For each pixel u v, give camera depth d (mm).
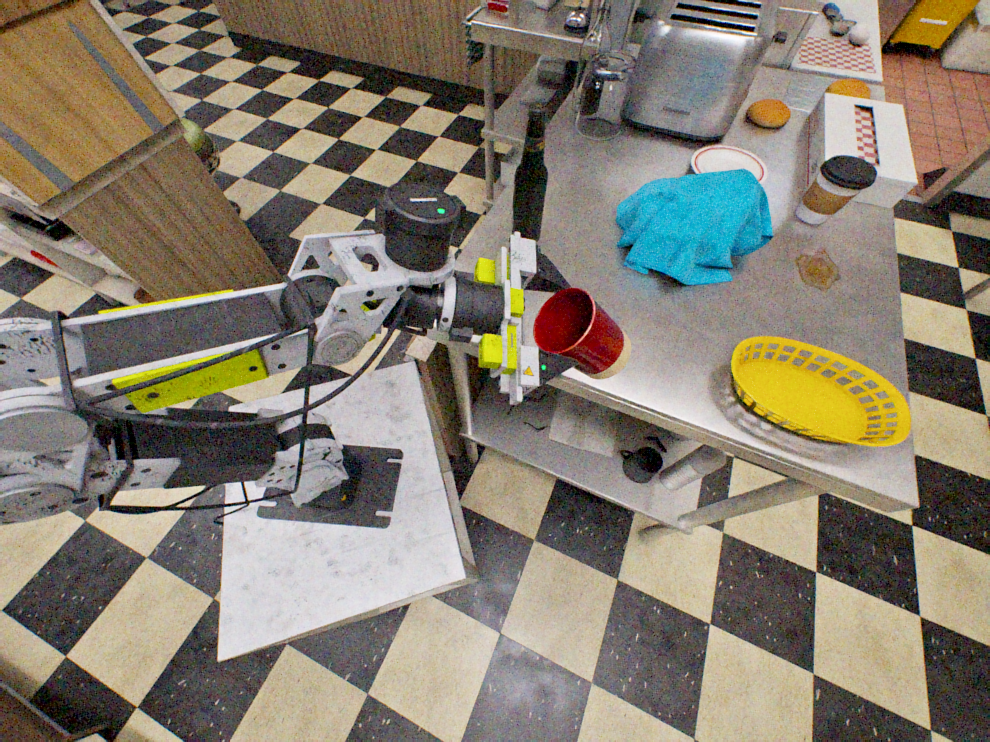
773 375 588
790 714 1088
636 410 587
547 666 1142
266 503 593
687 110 851
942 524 1333
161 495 1392
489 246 733
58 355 236
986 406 1550
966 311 1784
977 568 1267
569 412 1183
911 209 2134
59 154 1002
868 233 744
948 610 1210
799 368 590
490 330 389
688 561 1278
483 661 1148
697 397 573
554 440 1139
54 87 966
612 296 670
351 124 2590
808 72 1071
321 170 2342
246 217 2133
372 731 1073
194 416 369
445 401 1008
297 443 444
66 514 1362
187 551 1301
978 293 1781
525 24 1219
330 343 307
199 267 1463
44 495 266
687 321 643
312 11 2665
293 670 1141
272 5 2749
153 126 1149
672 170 846
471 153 2423
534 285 437
